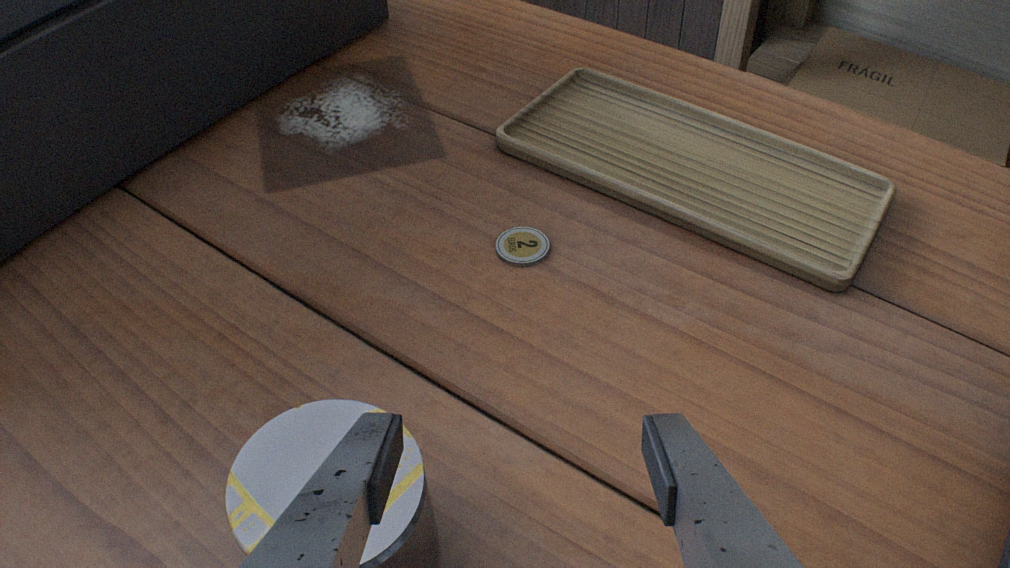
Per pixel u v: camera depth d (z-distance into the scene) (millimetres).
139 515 267
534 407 302
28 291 350
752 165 404
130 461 284
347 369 316
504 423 300
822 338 324
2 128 332
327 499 133
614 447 288
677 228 375
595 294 344
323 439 234
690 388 307
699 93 462
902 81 1700
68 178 374
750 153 412
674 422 166
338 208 389
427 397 306
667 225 377
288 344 326
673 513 141
